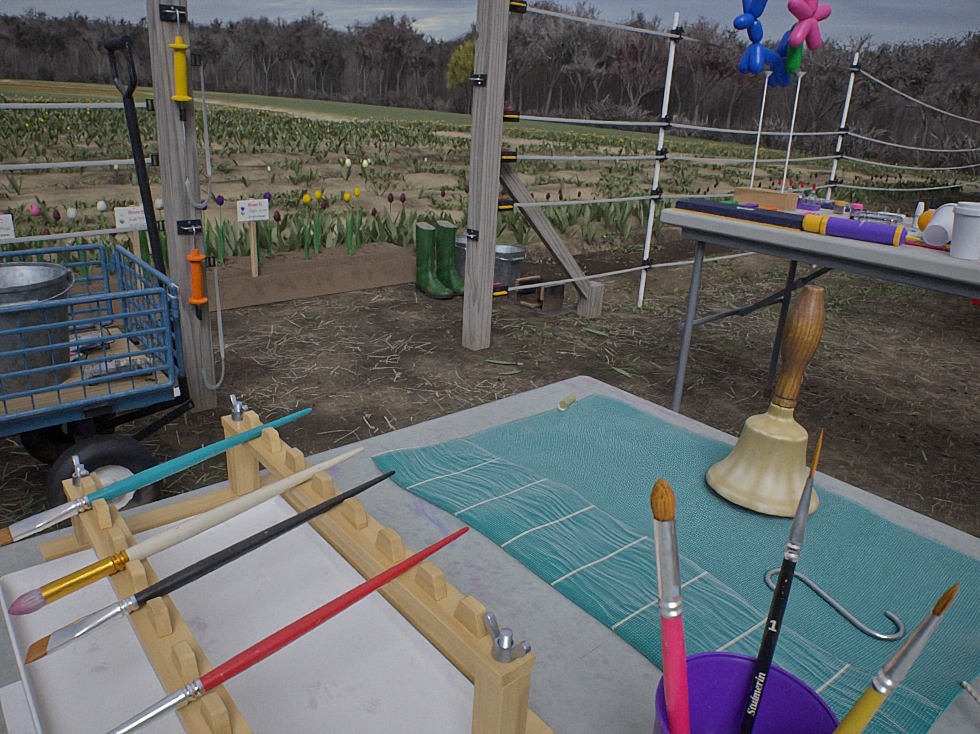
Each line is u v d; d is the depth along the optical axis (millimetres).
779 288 4417
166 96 1975
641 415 659
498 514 480
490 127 2721
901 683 353
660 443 606
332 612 287
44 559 388
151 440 2119
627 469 561
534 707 334
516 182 3012
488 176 2787
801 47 2082
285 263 3719
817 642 382
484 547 455
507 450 582
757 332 3486
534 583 423
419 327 3301
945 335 3603
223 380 2588
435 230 3804
